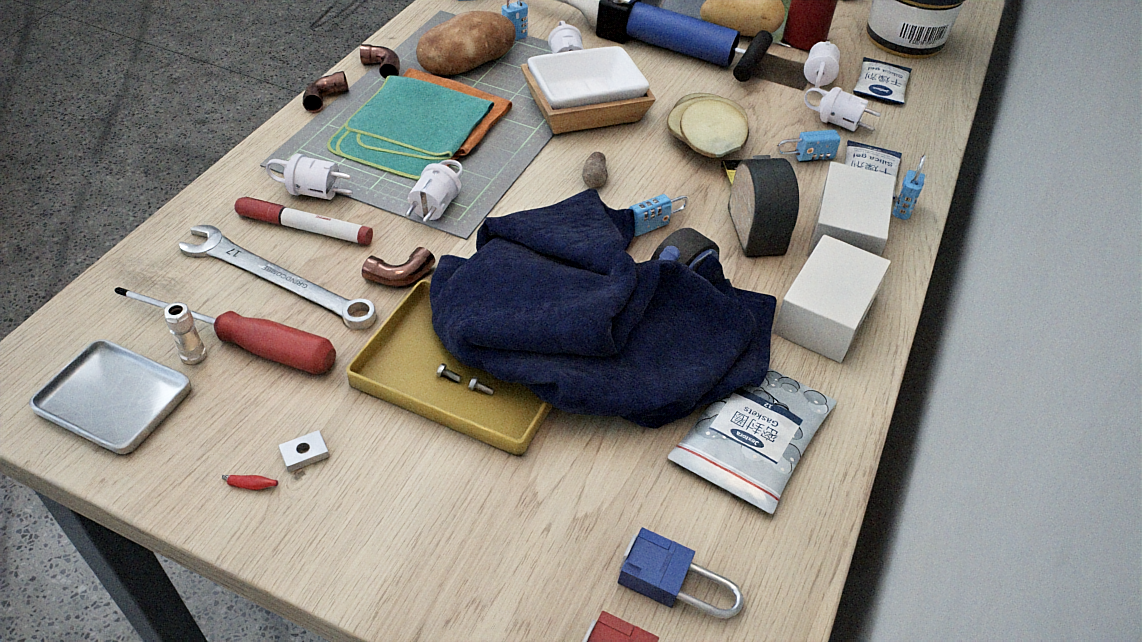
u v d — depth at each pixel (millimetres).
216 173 911
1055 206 565
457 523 663
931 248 897
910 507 689
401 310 781
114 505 656
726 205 923
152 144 2342
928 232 913
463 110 983
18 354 743
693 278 756
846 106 999
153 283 805
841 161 984
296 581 625
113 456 683
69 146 2319
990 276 719
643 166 958
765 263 868
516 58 1080
